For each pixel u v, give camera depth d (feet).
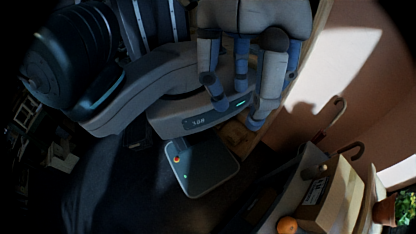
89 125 0.328
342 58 0.961
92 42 0.165
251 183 3.421
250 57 1.270
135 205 2.892
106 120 0.371
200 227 2.767
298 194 0.998
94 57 0.209
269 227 0.858
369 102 0.940
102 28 0.175
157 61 0.506
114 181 3.169
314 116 2.085
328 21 0.717
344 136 1.704
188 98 0.720
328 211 0.590
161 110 0.669
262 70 0.250
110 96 0.347
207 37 0.274
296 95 2.123
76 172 3.042
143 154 3.741
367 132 1.154
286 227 0.726
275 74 0.243
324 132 1.827
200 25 0.233
